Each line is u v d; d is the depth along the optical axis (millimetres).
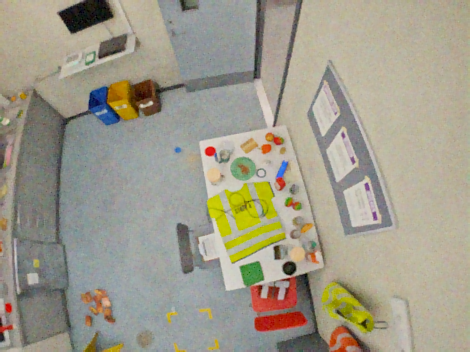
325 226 1518
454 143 432
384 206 786
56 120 2666
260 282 1586
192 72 2669
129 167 2703
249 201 1782
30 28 1491
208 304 2183
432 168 529
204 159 1907
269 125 2806
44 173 2306
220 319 2126
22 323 1360
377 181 814
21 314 1395
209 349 2013
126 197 2582
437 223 526
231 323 2108
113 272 2301
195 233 1993
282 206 1762
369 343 954
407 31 482
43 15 1443
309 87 1324
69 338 1990
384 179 790
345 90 920
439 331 476
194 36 2156
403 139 641
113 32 1946
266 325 1472
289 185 1812
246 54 2529
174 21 1925
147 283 2263
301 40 1234
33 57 1803
